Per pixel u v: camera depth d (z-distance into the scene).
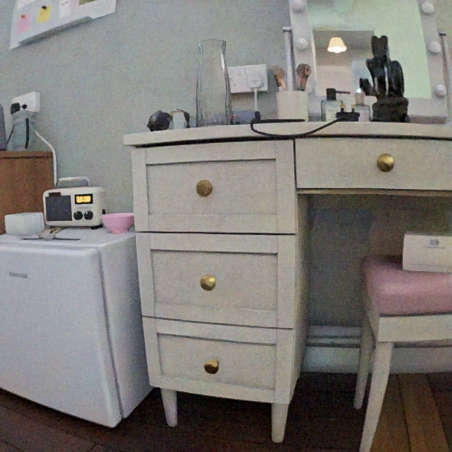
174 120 1.247
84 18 1.249
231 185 0.767
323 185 0.703
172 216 0.808
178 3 1.173
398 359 1.111
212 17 1.148
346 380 1.134
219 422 0.968
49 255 0.833
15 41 1.409
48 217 1.134
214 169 0.772
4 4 1.418
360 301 1.149
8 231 1.084
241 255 0.783
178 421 0.976
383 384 0.704
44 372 0.911
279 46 1.101
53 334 0.871
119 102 1.299
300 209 0.811
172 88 1.231
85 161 1.378
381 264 0.819
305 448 0.824
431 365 1.076
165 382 0.883
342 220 1.131
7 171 1.169
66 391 0.896
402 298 0.653
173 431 0.928
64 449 0.815
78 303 0.827
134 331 0.993
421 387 1.011
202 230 0.792
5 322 0.930
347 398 1.028
